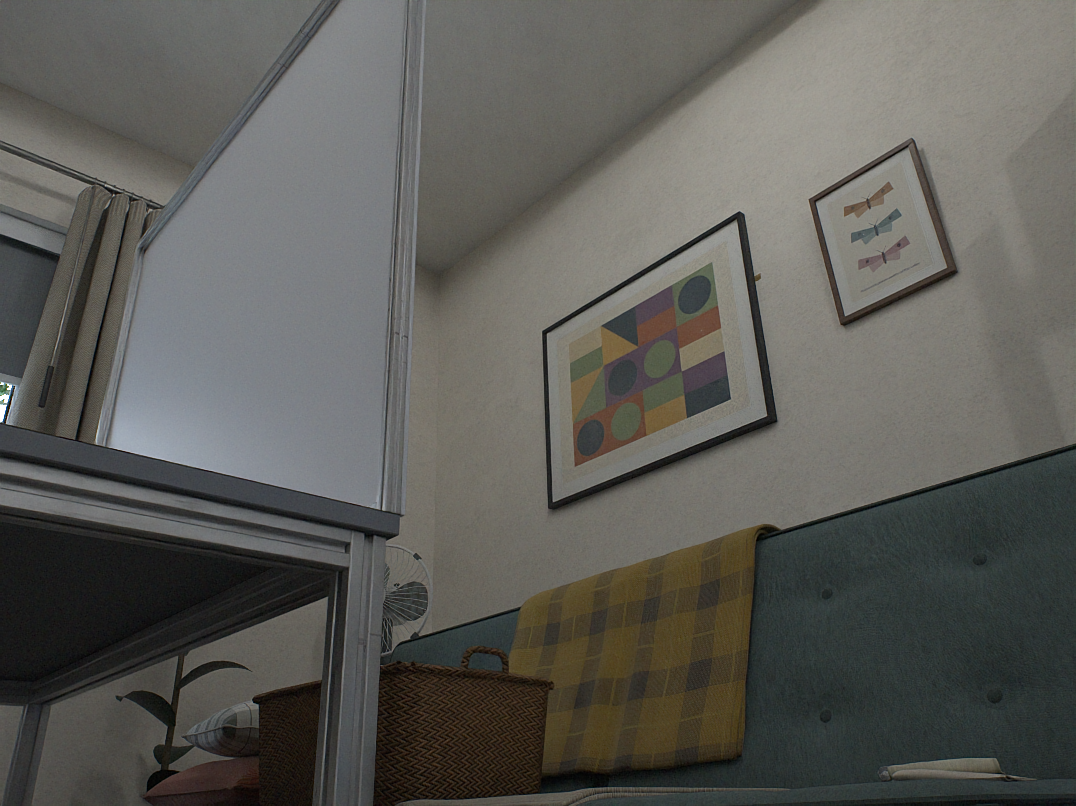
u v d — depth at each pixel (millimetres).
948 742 1114
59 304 2485
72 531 775
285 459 1240
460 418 3375
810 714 1302
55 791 2224
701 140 2744
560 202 3250
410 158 1177
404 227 1122
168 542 820
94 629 1336
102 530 784
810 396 2177
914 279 2031
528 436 3015
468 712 1347
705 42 2710
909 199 2086
